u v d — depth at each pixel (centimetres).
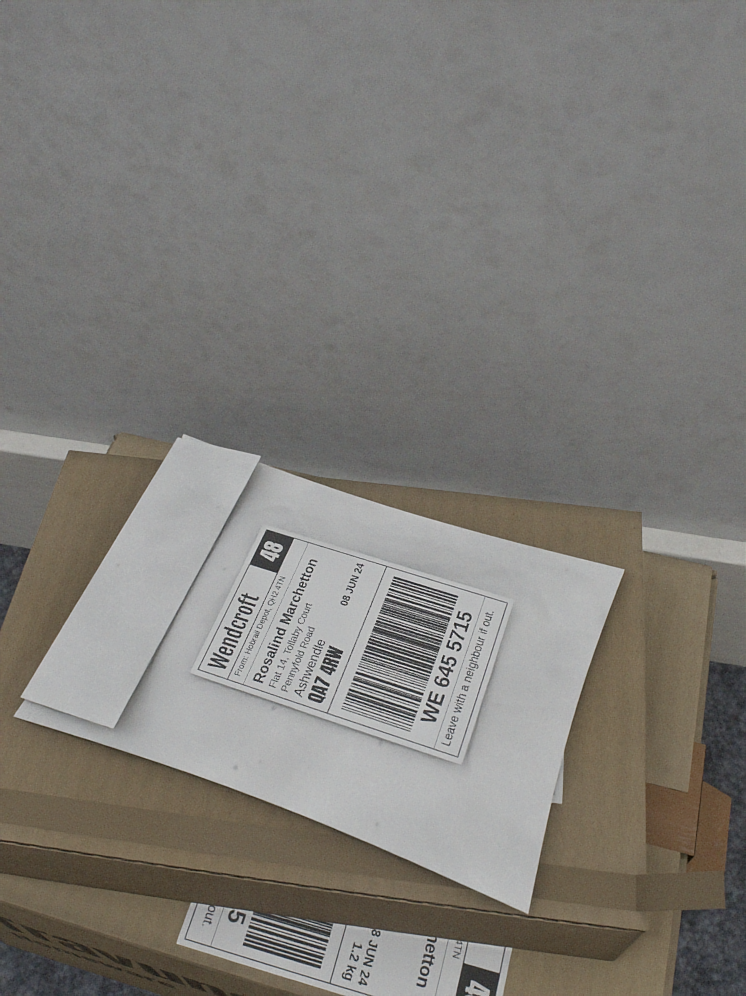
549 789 35.8
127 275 46.6
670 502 52.8
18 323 50.9
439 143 37.7
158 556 40.3
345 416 52.1
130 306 48.3
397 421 51.6
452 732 35.8
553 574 40.7
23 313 50.2
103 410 55.6
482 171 38.4
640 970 38.0
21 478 60.2
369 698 36.6
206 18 35.3
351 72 36.0
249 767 36.3
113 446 52.2
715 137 35.3
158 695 37.5
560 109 35.6
